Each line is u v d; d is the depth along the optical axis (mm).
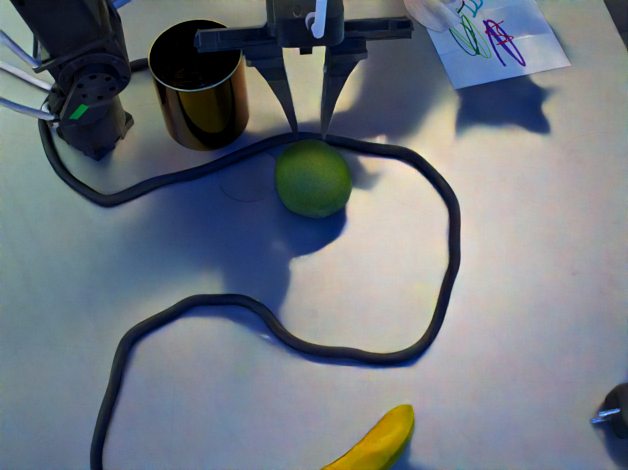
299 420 625
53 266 688
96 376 642
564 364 642
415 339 655
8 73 788
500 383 636
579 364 642
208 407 630
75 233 703
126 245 697
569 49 793
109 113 703
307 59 788
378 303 669
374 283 678
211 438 619
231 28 628
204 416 627
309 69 782
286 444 616
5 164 737
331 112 654
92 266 688
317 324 662
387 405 630
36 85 779
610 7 2098
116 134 731
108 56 632
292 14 529
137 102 767
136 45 800
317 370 644
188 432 621
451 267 673
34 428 622
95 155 728
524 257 687
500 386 635
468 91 768
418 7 816
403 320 662
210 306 670
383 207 711
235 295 664
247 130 750
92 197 709
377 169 729
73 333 660
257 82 775
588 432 616
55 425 624
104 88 650
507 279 678
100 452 607
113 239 699
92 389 637
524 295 671
